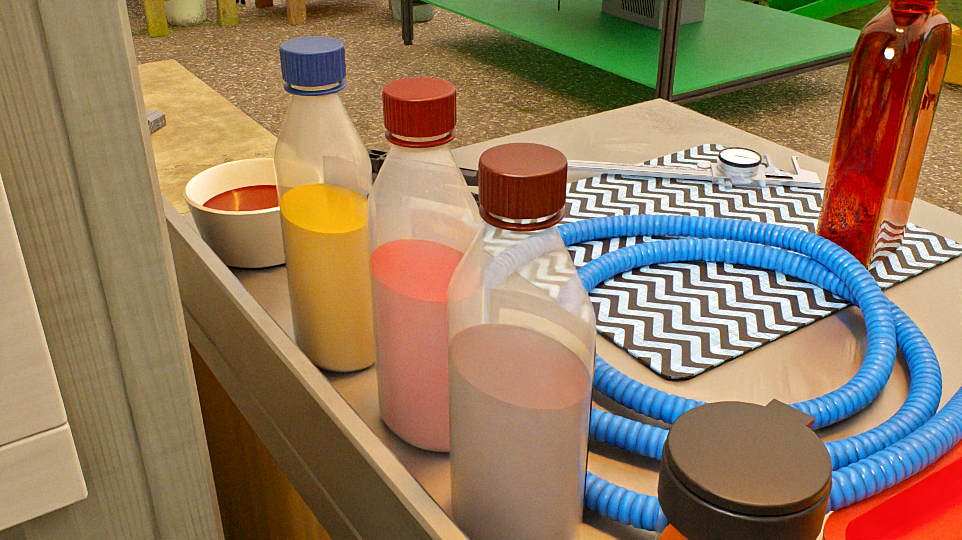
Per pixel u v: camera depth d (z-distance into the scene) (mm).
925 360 539
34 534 411
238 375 559
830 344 586
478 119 3544
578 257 679
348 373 558
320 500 480
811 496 291
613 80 3953
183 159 3195
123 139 361
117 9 340
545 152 358
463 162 845
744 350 574
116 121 356
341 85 498
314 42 494
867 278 594
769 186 787
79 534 423
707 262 673
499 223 352
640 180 802
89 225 371
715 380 552
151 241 384
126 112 357
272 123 3505
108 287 385
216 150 3267
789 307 619
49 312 372
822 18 4402
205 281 558
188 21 4741
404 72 4063
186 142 3334
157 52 4330
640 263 658
